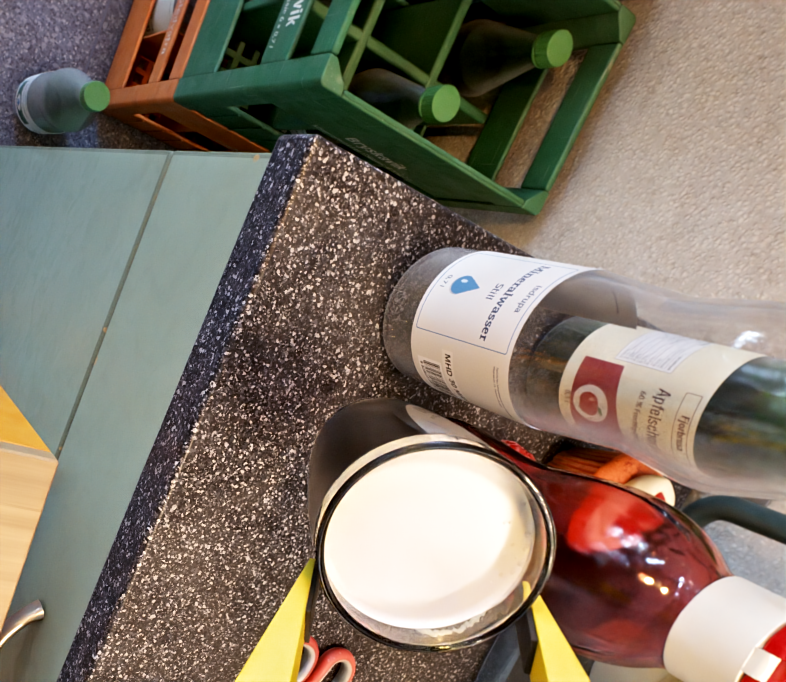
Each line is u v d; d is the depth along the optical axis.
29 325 0.747
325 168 0.387
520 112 0.834
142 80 1.178
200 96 0.854
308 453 0.453
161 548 0.440
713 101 0.686
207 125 0.975
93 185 0.677
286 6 0.732
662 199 0.706
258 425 0.432
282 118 0.874
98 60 1.159
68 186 0.740
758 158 0.643
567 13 0.772
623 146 0.753
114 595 0.450
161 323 0.499
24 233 0.840
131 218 0.584
